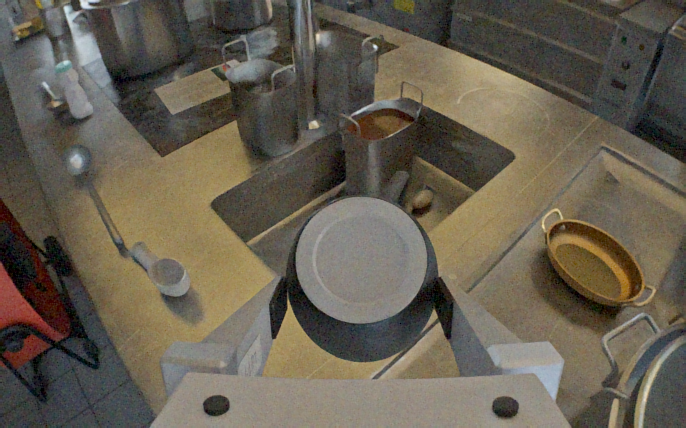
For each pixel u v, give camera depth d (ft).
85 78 3.700
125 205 2.394
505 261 2.083
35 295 5.090
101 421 4.365
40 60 4.240
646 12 5.346
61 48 4.422
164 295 1.949
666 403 1.360
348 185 3.000
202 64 3.645
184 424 0.271
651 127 7.937
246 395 0.309
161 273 2.011
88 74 3.754
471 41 8.059
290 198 2.886
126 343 1.768
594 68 6.378
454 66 3.454
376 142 2.585
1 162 8.131
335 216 0.612
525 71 7.435
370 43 2.752
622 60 5.429
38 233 6.526
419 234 0.596
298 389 0.318
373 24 4.149
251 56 3.693
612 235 2.170
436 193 3.094
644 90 5.863
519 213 2.246
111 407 4.495
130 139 2.876
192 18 4.603
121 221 2.303
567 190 2.426
